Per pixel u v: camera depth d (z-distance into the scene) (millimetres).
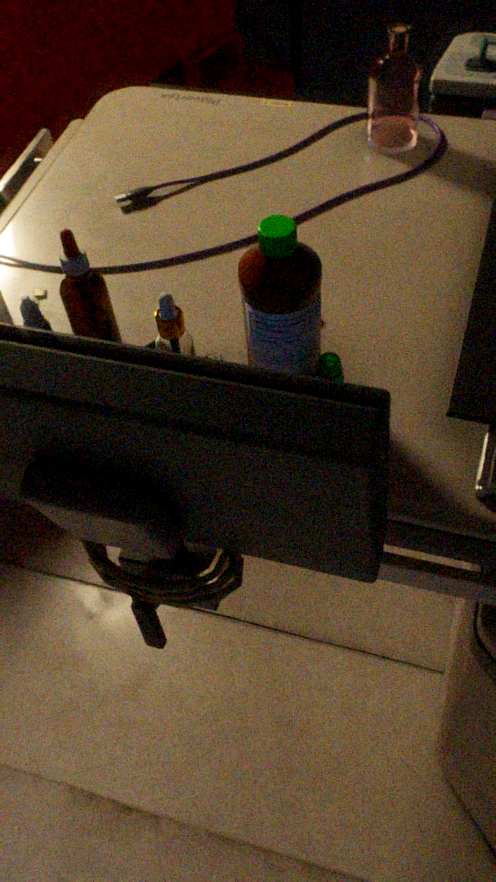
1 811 1208
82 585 1435
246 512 398
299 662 1321
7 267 734
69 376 325
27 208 787
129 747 1255
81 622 1391
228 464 334
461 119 832
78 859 1161
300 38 2310
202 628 1369
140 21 1646
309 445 299
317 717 1264
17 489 492
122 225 761
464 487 555
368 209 751
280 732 1253
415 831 1155
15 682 1332
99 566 521
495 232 678
